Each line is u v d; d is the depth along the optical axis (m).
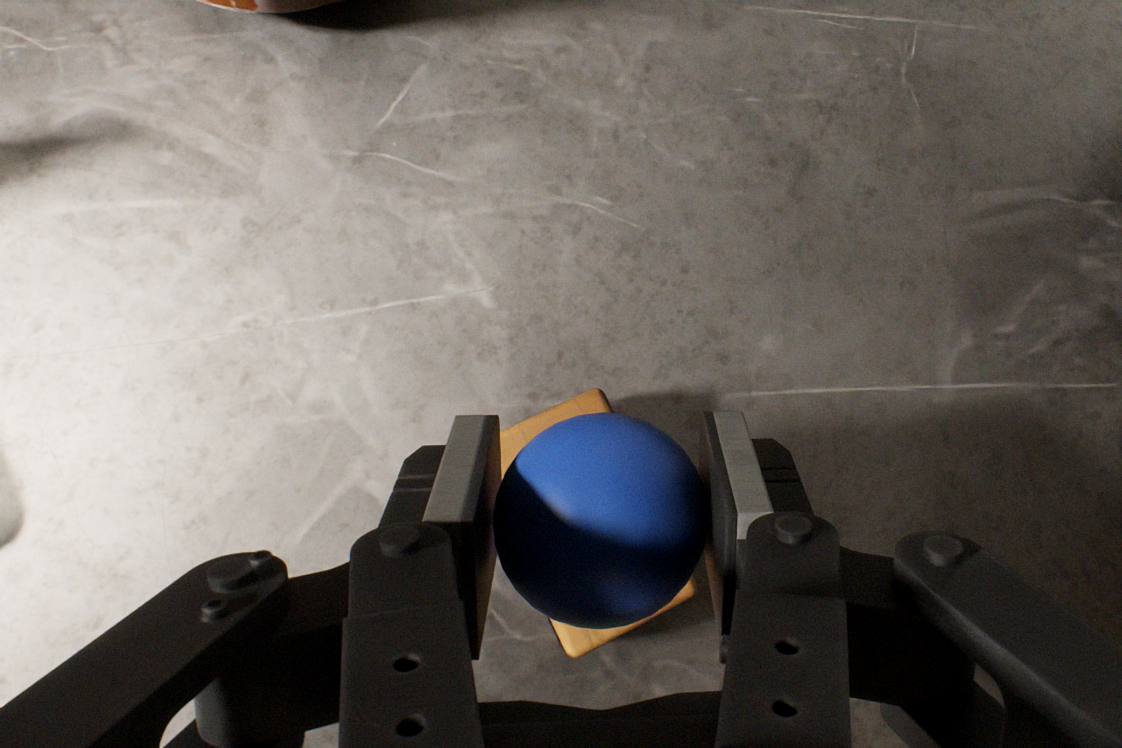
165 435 0.213
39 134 0.222
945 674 0.129
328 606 0.125
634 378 0.233
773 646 0.105
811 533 0.133
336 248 0.228
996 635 0.116
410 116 0.238
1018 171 0.263
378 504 0.217
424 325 0.228
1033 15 0.274
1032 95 0.269
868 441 0.240
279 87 0.234
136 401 0.214
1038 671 0.110
